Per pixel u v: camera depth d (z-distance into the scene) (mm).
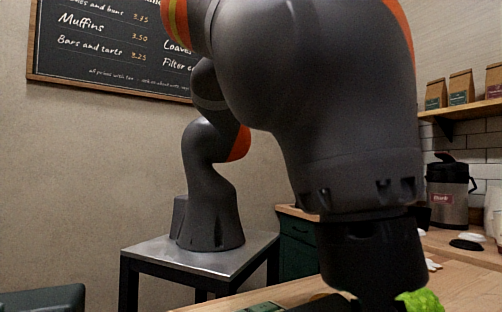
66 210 1145
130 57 1275
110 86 1228
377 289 146
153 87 1328
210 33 321
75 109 1169
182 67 1406
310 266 1379
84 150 1184
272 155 1714
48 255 1109
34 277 1083
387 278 146
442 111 1147
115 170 1246
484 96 1176
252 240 844
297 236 1489
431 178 1134
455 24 1295
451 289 516
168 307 1359
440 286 528
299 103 155
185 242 735
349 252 157
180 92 1398
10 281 1043
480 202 1172
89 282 1183
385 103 152
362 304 149
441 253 794
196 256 675
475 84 1209
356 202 151
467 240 845
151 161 1331
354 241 156
